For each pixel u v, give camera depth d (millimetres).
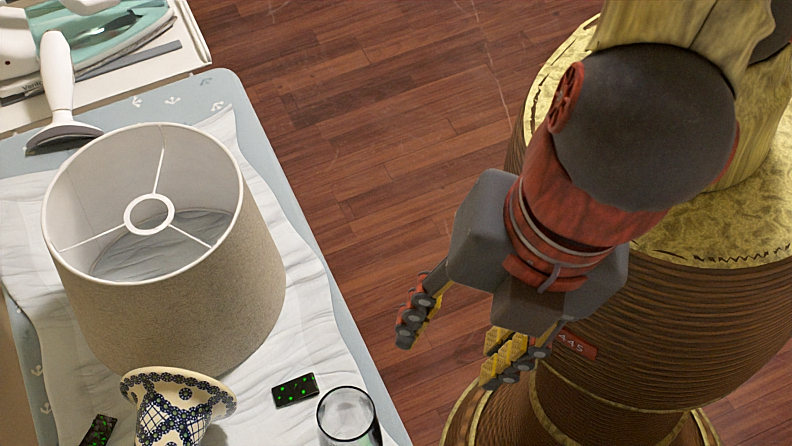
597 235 486
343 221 2299
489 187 533
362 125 2468
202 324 1034
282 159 2414
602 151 422
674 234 905
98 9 1364
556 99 460
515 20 2663
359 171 2383
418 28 2660
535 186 477
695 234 903
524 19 2664
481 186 536
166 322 1010
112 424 1077
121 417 1086
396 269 2217
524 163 486
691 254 893
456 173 2369
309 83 2558
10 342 1616
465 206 557
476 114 2475
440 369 2069
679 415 1402
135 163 1136
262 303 1099
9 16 1369
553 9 2682
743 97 841
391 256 2238
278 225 1227
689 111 412
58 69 1316
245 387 1101
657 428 1365
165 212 1240
